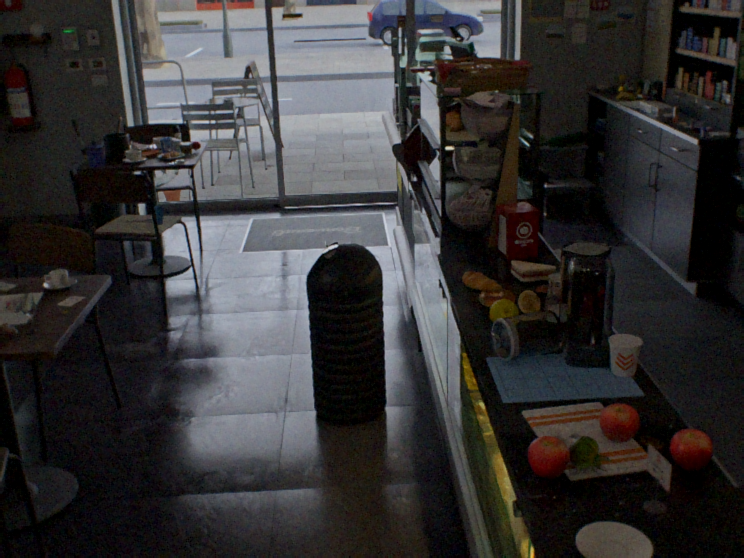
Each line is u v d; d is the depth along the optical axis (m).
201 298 5.060
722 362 4.031
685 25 5.412
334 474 3.238
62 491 3.146
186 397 3.871
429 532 2.885
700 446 1.499
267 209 6.936
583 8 6.301
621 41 6.396
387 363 4.139
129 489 3.186
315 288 3.409
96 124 6.426
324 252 3.453
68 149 6.479
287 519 2.979
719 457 3.262
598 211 6.564
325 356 3.492
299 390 3.900
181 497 3.126
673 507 1.430
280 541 2.864
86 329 4.665
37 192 6.580
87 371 4.162
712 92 4.975
